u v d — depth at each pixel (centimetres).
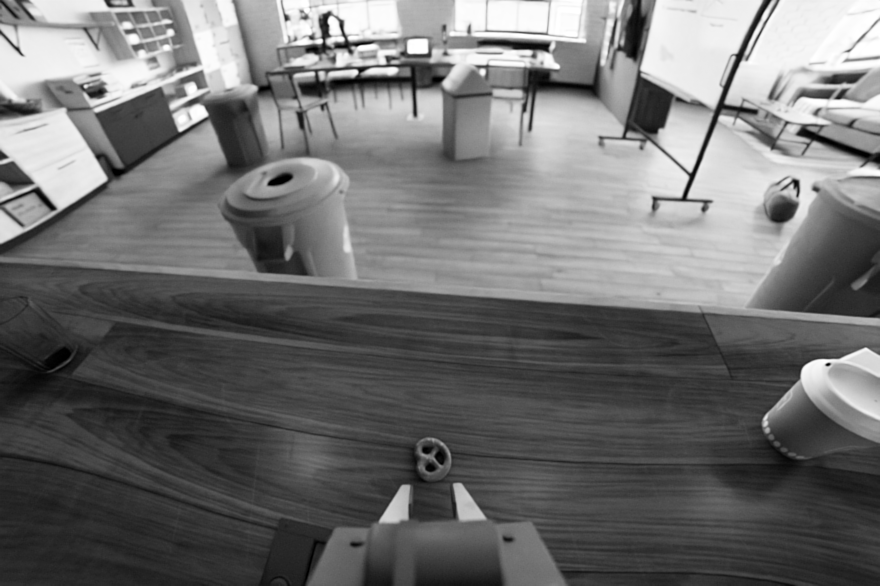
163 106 399.5
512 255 228.9
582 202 276.0
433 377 41.7
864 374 27.7
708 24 204.6
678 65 243.3
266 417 38.1
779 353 41.5
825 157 373.0
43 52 305.2
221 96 300.3
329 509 31.2
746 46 179.0
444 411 38.6
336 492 32.4
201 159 374.9
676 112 478.1
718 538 27.2
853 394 26.4
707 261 222.0
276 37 537.0
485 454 34.9
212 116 307.7
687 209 270.6
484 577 10.6
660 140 384.1
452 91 287.6
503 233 246.5
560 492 31.8
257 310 50.1
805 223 139.6
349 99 510.5
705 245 235.0
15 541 28.1
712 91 211.0
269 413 38.4
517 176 308.4
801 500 28.8
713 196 288.4
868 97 393.0
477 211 267.4
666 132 406.6
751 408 36.2
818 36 427.8
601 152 350.1
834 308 129.2
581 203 274.9
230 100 296.9
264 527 29.7
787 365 40.0
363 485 32.9
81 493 30.8
